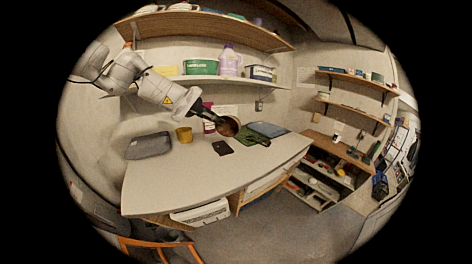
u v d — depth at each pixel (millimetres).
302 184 1056
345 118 615
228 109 721
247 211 817
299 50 676
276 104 987
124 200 137
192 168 364
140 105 389
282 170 505
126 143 405
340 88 559
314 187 727
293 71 886
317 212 649
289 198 940
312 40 474
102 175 277
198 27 229
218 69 435
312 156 859
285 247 317
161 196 216
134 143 348
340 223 344
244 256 267
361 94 400
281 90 933
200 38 349
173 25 153
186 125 609
